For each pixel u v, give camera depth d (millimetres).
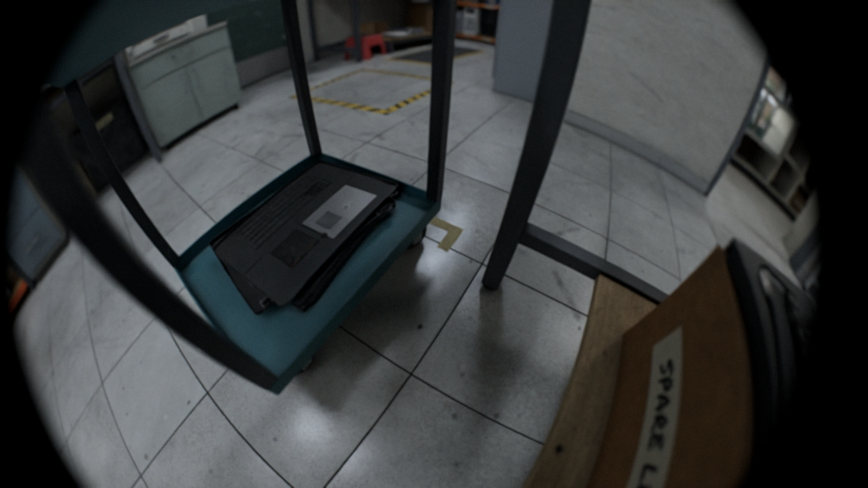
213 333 199
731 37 362
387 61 2014
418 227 511
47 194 51
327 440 385
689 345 164
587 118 1149
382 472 354
